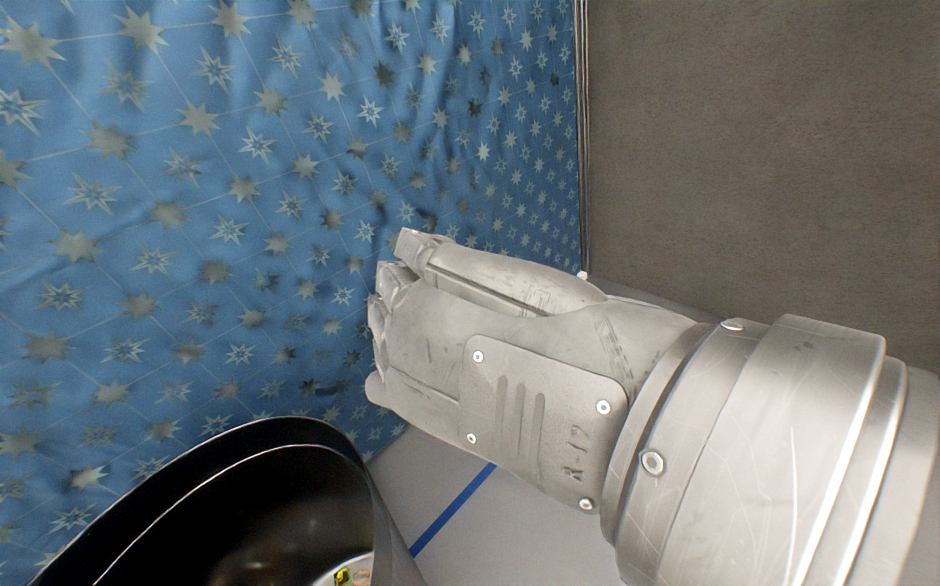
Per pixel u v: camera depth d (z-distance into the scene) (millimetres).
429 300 94
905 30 365
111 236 279
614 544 61
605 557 391
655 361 65
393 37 377
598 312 74
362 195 410
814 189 486
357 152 390
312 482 369
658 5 507
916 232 436
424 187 465
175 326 327
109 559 276
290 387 426
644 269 773
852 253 493
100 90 251
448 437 95
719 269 647
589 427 65
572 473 69
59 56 234
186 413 357
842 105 425
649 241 726
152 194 287
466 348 83
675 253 697
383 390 145
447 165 479
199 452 314
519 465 79
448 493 488
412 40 392
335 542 424
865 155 433
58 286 268
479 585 394
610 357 68
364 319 467
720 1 456
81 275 274
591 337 72
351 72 359
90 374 297
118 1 244
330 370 457
